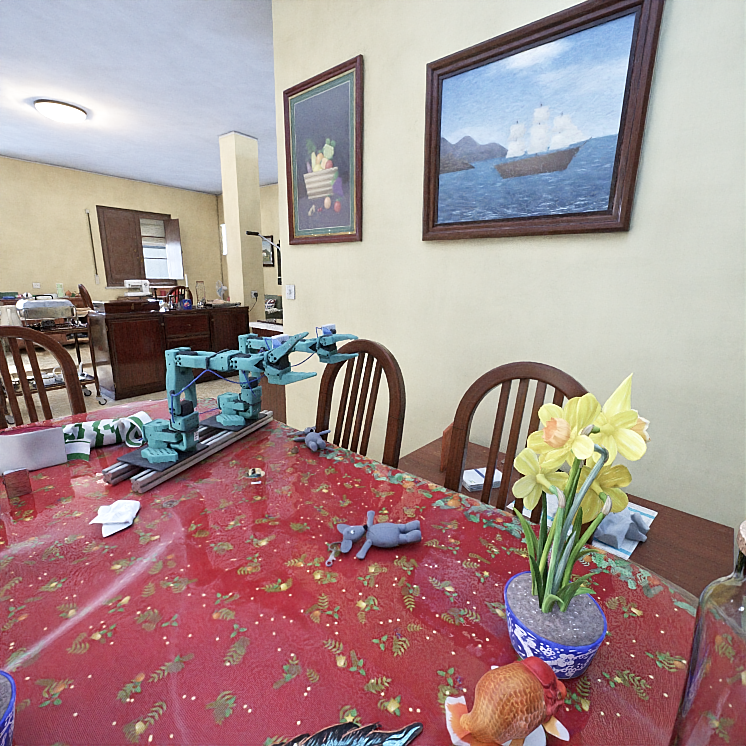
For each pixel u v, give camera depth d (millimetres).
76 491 813
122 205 6580
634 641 502
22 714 406
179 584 578
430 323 1742
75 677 444
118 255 6684
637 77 1104
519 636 461
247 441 1071
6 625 505
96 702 418
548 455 406
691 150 1083
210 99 3486
